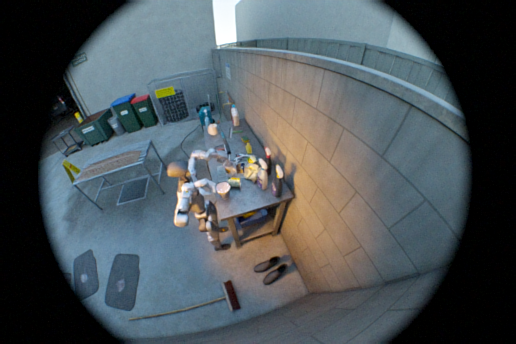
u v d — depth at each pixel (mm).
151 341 788
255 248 1714
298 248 1380
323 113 656
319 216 912
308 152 866
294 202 1233
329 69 520
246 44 5596
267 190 1213
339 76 498
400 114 333
